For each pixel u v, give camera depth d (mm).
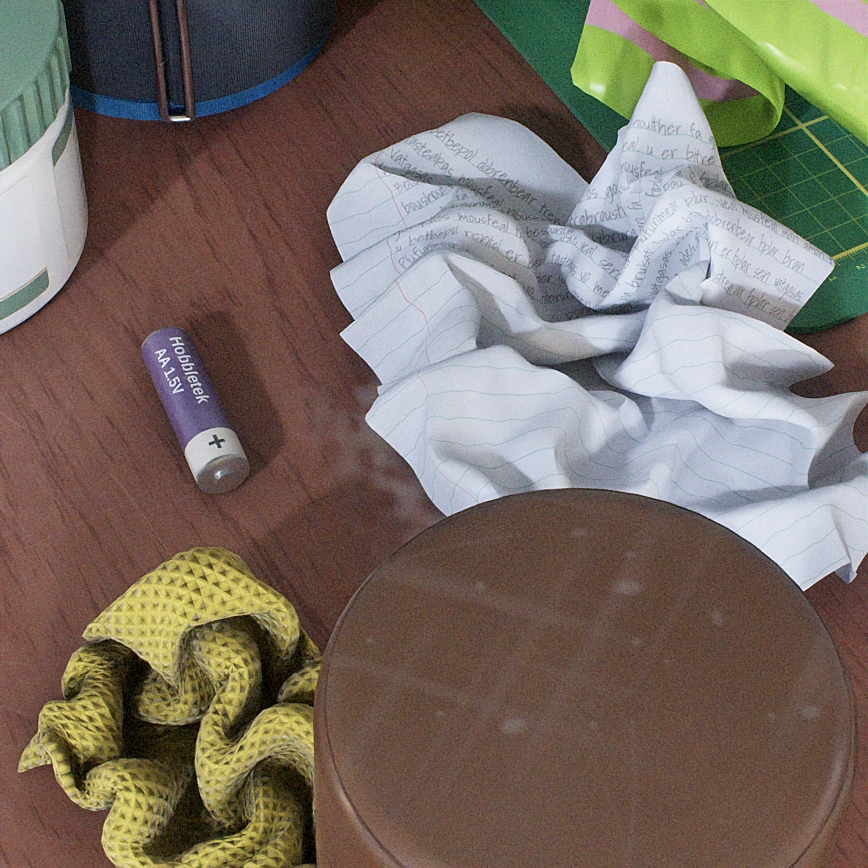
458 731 227
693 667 232
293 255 571
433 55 627
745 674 232
